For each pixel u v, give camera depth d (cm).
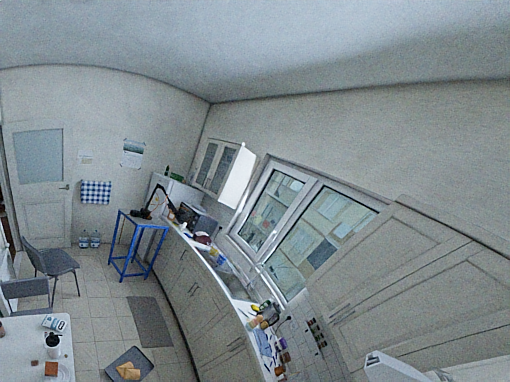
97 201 198.4
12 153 117.4
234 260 129.6
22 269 241.7
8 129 86.3
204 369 149.5
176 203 153.7
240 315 98.9
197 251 134.3
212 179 90.1
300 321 64.3
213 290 126.8
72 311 206.0
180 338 192.3
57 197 184.3
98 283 228.2
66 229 233.8
